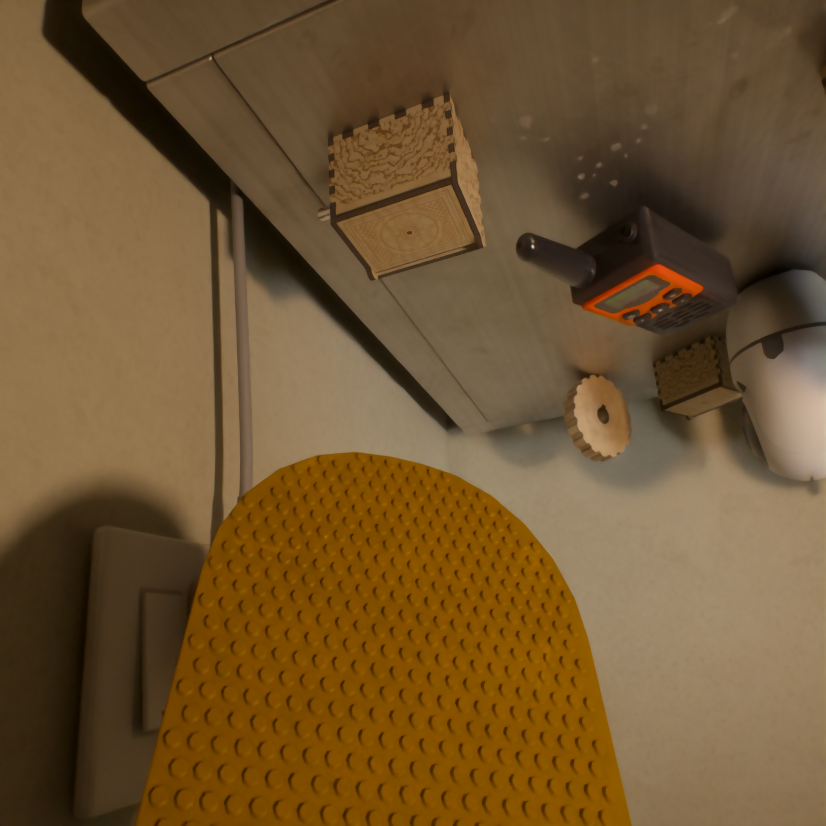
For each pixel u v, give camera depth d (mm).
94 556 242
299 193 342
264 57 264
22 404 230
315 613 137
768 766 612
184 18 245
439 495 173
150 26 247
